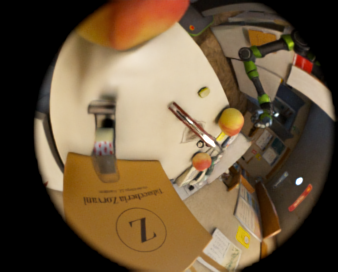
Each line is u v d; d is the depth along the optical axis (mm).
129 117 107
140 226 61
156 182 158
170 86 114
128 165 145
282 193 893
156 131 155
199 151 360
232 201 714
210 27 537
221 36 609
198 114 192
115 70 59
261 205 830
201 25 366
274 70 483
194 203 490
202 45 733
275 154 2199
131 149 146
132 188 112
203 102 175
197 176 587
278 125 1891
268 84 752
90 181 62
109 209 54
